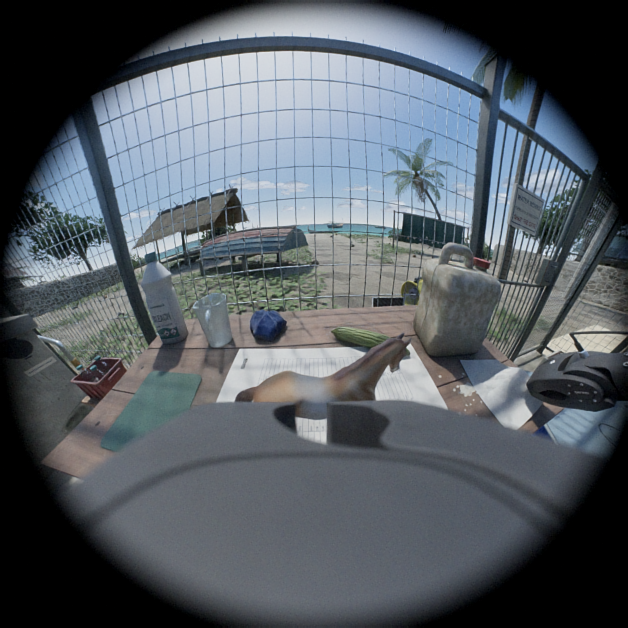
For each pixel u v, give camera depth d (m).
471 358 0.353
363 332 0.413
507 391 0.227
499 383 0.245
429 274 0.370
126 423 0.188
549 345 1.340
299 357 0.400
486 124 0.300
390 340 0.187
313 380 0.184
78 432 0.144
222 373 0.349
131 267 0.494
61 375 0.517
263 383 0.183
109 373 0.530
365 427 0.053
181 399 0.270
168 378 0.312
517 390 0.213
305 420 0.264
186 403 0.264
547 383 0.147
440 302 0.331
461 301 0.299
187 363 0.366
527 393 0.201
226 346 0.433
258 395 0.171
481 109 0.290
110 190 0.318
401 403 0.051
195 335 0.475
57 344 0.515
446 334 0.340
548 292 0.747
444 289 0.308
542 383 0.156
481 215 0.487
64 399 0.509
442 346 0.353
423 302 0.417
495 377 0.265
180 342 0.441
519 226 0.538
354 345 0.434
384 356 0.179
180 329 0.437
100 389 0.477
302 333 0.484
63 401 0.501
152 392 0.267
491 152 0.346
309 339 0.460
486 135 0.319
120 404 0.219
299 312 0.587
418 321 0.440
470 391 0.269
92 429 0.157
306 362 0.386
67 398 0.527
